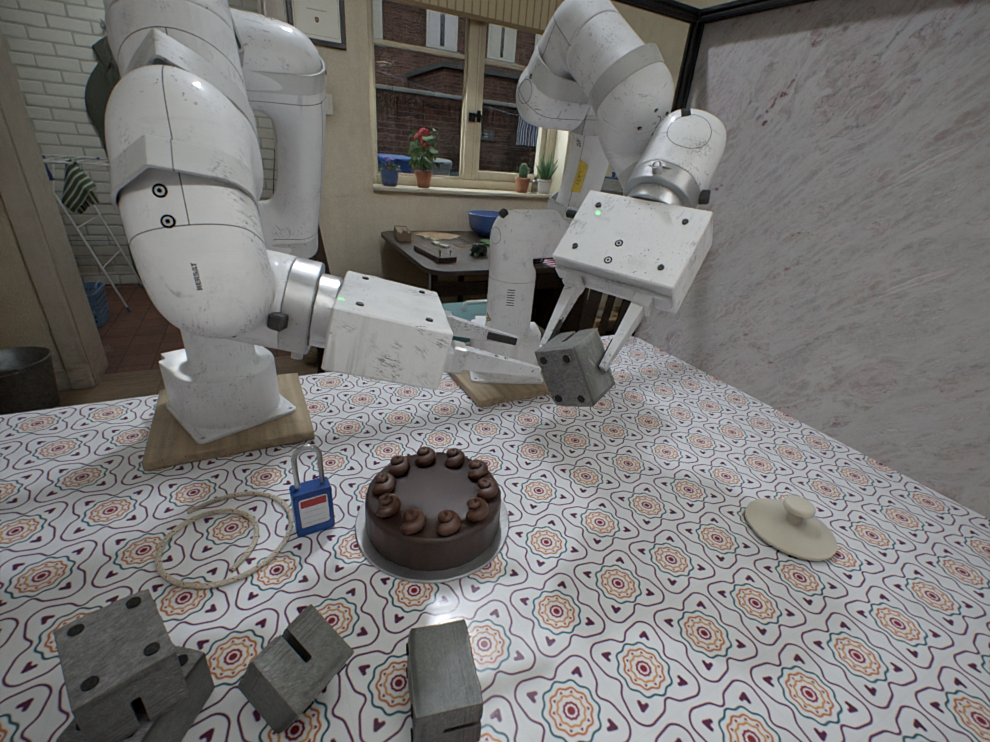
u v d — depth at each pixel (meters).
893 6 0.611
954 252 0.592
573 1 0.533
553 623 0.413
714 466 0.653
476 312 1.653
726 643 0.409
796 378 0.790
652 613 0.430
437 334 0.344
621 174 0.566
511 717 0.341
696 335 0.959
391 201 2.477
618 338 0.438
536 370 0.399
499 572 0.458
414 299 0.408
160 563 0.429
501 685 0.361
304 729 0.324
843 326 0.716
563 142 2.813
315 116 0.473
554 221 0.746
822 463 0.683
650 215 0.454
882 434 0.690
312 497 0.463
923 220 0.614
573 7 0.532
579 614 0.423
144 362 2.484
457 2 2.290
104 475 0.534
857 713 0.365
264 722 0.325
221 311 0.290
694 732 0.343
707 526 0.542
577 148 0.723
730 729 0.346
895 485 0.648
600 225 0.473
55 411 0.640
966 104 0.564
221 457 0.581
